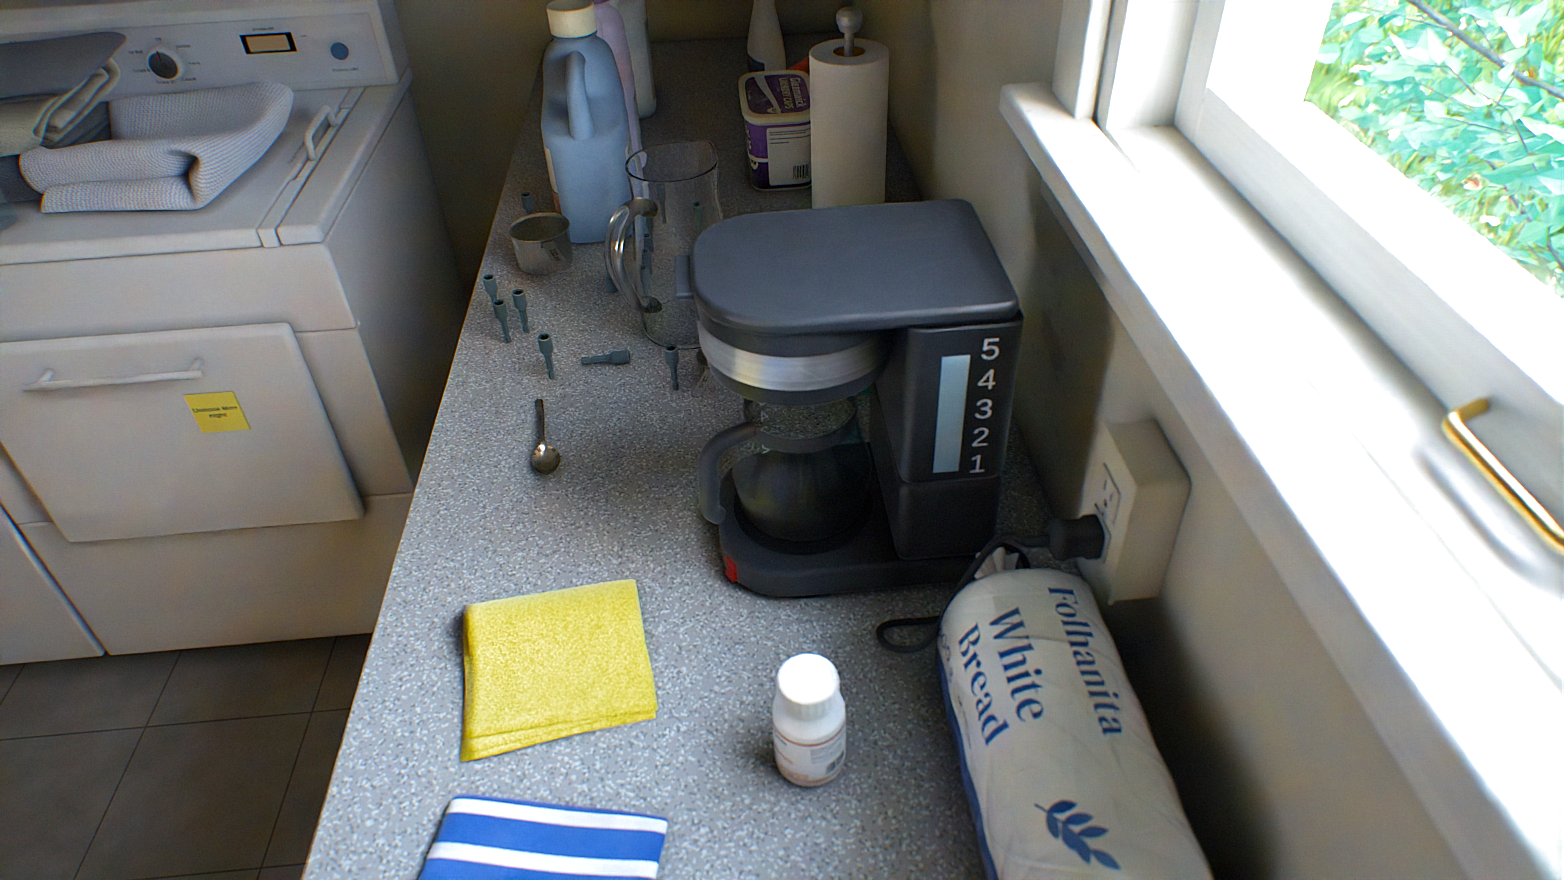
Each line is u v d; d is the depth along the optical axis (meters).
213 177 1.478
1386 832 0.485
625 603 0.863
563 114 1.339
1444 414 0.495
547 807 0.729
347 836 0.729
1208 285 0.593
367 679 0.836
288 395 1.601
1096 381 0.827
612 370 1.163
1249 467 0.482
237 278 1.501
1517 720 0.362
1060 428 0.929
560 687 0.815
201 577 1.875
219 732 1.880
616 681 0.818
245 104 1.629
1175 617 0.709
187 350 1.534
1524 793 0.340
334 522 1.818
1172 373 0.559
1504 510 0.443
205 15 1.786
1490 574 0.415
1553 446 0.433
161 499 1.711
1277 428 0.491
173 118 1.653
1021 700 0.656
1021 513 0.961
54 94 1.482
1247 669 0.610
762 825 0.725
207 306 1.526
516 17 1.989
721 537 0.903
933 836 0.714
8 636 1.929
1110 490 0.706
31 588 1.857
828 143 1.303
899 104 1.602
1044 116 0.791
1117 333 0.774
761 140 1.447
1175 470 0.673
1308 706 0.546
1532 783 0.343
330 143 1.704
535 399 1.126
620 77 1.421
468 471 1.035
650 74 1.701
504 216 1.469
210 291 1.511
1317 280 0.593
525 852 0.706
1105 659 0.684
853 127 1.281
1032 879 0.583
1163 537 0.694
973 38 1.124
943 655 0.762
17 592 1.860
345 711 1.907
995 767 0.647
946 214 0.815
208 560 1.850
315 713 1.906
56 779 1.815
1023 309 1.016
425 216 1.987
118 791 1.792
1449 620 0.397
